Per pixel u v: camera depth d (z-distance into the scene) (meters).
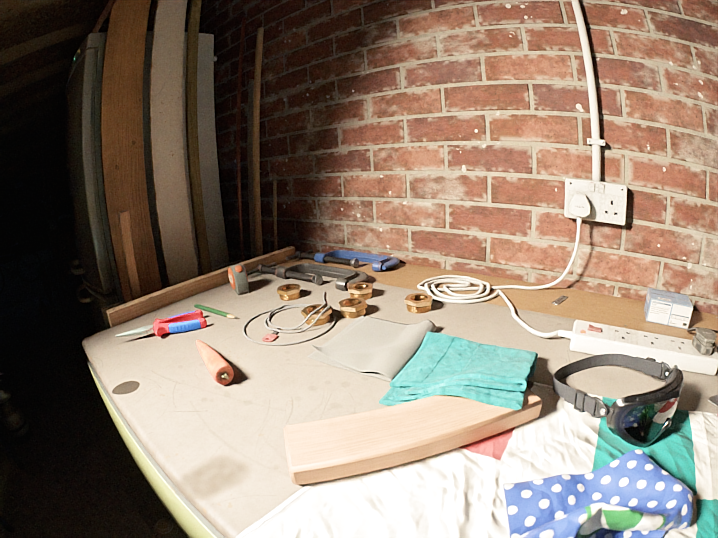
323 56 0.941
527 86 0.651
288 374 0.495
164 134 0.932
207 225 1.286
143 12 0.707
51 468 1.099
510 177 0.751
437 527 0.242
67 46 1.307
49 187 3.767
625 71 0.492
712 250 0.471
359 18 0.828
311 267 0.938
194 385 0.465
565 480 0.251
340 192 1.061
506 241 0.804
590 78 0.538
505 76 0.673
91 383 1.944
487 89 0.710
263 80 1.119
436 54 0.750
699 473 0.185
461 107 0.764
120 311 0.672
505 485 0.270
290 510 0.269
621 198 0.576
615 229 0.631
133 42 0.730
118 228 0.876
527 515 0.229
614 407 0.277
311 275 0.861
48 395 1.709
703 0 0.247
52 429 1.394
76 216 0.977
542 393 0.400
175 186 1.011
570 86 0.591
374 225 1.027
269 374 0.495
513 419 0.341
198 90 1.121
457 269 0.906
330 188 1.080
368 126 0.934
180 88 0.927
